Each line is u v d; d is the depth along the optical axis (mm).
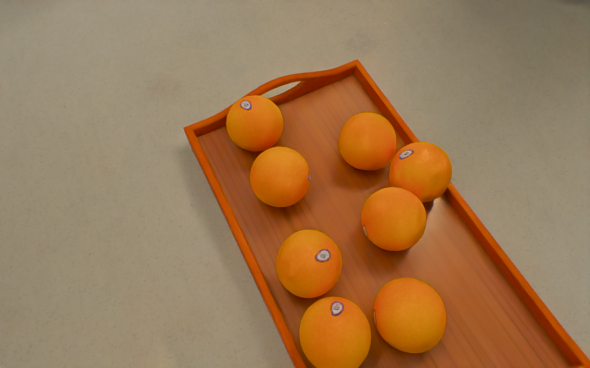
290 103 767
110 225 684
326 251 558
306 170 629
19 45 846
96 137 757
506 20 905
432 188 618
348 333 508
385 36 880
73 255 661
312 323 523
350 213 672
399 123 725
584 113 800
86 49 847
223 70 831
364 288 619
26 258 658
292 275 551
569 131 781
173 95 802
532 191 725
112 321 618
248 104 658
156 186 716
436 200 685
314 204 678
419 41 875
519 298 618
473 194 721
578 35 888
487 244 637
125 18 886
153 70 827
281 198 614
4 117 771
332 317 517
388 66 844
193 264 657
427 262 639
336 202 680
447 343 588
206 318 622
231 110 670
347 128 659
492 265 639
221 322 620
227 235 679
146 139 757
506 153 758
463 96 814
